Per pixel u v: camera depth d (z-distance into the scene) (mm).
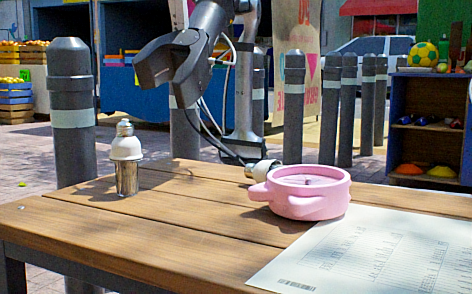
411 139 3621
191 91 785
